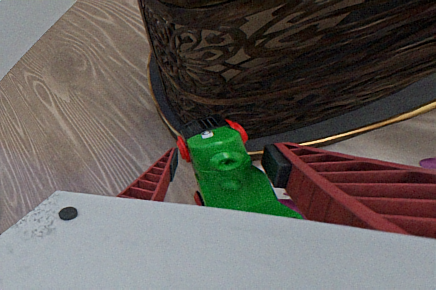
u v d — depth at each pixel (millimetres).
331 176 71
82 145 350
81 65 385
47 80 443
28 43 501
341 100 131
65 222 64
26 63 509
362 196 66
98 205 66
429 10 86
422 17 88
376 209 60
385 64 106
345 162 75
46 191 382
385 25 89
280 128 155
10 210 433
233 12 82
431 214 58
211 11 85
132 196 104
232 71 165
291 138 159
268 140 165
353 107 145
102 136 326
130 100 300
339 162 76
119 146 302
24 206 410
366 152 162
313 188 68
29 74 490
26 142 446
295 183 77
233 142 94
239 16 83
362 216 55
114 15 347
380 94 139
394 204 59
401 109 146
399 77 121
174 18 98
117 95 319
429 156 154
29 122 453
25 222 71
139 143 279
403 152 158
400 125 161
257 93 118
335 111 147
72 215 63
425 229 54
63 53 426
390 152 159
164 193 105
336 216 60
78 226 59
